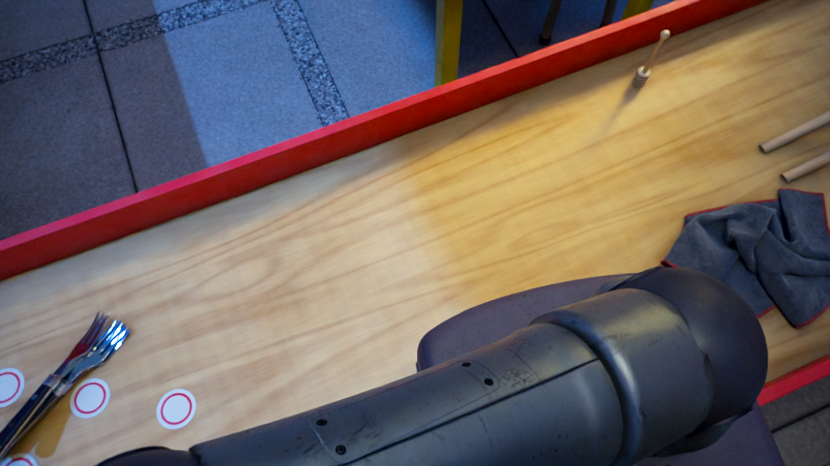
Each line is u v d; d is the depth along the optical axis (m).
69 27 1.721
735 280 0.801
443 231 0.835
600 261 0.816
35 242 0.768
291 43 1.696
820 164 0.850
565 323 0.371
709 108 0.910
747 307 0.400
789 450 1.266
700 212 0.837
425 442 0.285
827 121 0.864
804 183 0.859
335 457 0.267
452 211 0.847
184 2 1.755
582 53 0.896
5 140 1.578
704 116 0.904
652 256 0.818
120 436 0.734
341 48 1.686
